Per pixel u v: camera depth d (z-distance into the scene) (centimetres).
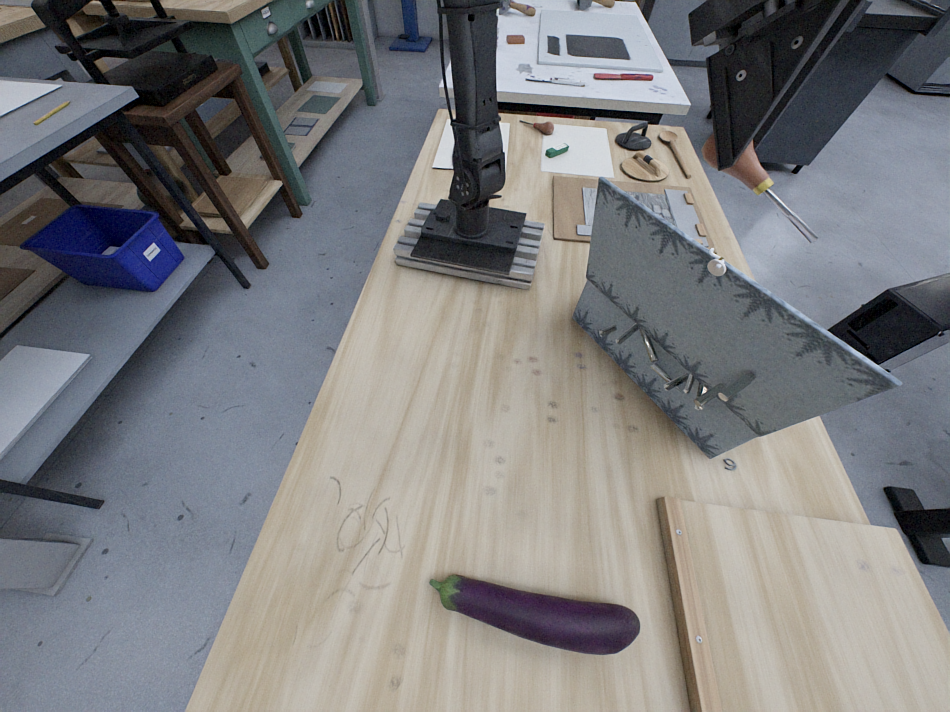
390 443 46.6
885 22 176.7
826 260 199.0
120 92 107.1
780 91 22.4
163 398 142.6
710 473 45.2
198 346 157.3
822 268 195.1
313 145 228.6
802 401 30.0
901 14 174.5
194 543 113.7
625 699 33.0
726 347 34.2
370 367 53.2
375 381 51.9
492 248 62.0
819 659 34.0
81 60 113.4
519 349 55.7
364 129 277.5
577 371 53.5
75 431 134.0
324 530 40.6
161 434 134.0
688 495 43.6
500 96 102.2
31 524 115.9
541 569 38.8
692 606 35.5
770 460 46.3
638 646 35.2
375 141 266.9
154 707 92.3
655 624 36.3
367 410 49.2
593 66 112.4
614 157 90.6
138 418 137.5
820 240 209.2
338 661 34.2
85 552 111.7
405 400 50.2
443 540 40.2
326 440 46.6
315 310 170.6
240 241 170.5
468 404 50.0
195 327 163.3
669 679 33.9
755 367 32.4
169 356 154.0
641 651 35.0
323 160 249.8
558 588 37.9
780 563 38.6
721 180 245.0
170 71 132.8
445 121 100.4
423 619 36.1
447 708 32.5
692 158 91.1
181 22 132.4
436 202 77.8
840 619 35.8
